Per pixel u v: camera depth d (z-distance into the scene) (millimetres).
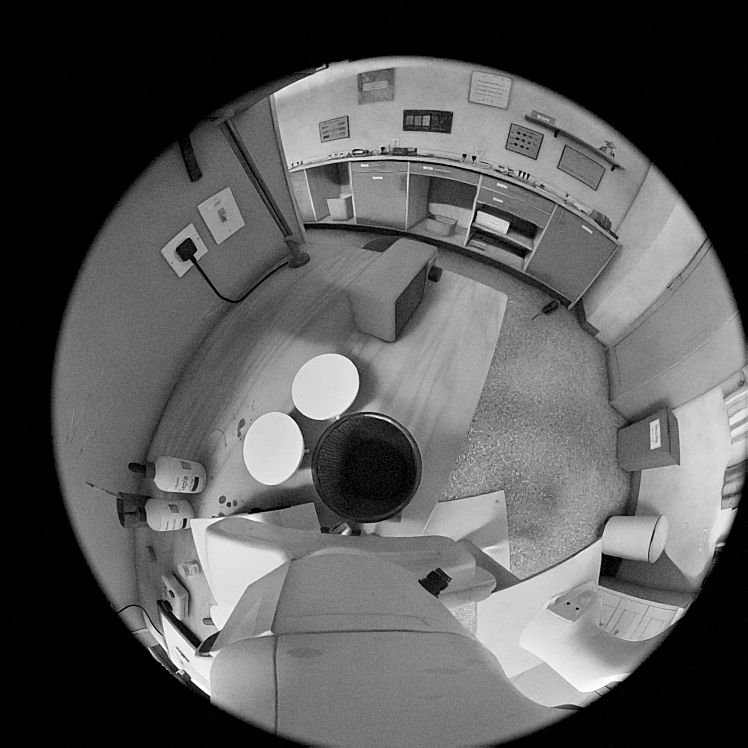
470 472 969
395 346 313
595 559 242
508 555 805
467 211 1456
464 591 88
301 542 116
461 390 291
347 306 343
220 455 247
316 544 119
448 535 853
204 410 270
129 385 160
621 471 941
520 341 1254
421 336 321
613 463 965
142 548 138
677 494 397
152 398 230
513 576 411
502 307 355
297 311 340
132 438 182
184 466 191
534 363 1198
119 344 112
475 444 1016
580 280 1122
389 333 286
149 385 215
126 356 138
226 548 69
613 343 1158
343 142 910
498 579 421
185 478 185
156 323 188
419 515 235
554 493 921
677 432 512
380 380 293
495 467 977
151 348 196
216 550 66
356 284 230
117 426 137
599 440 1024
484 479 957
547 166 599
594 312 1164
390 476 250
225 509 219
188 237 153
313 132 718
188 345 291
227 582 61
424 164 854
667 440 525
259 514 149
